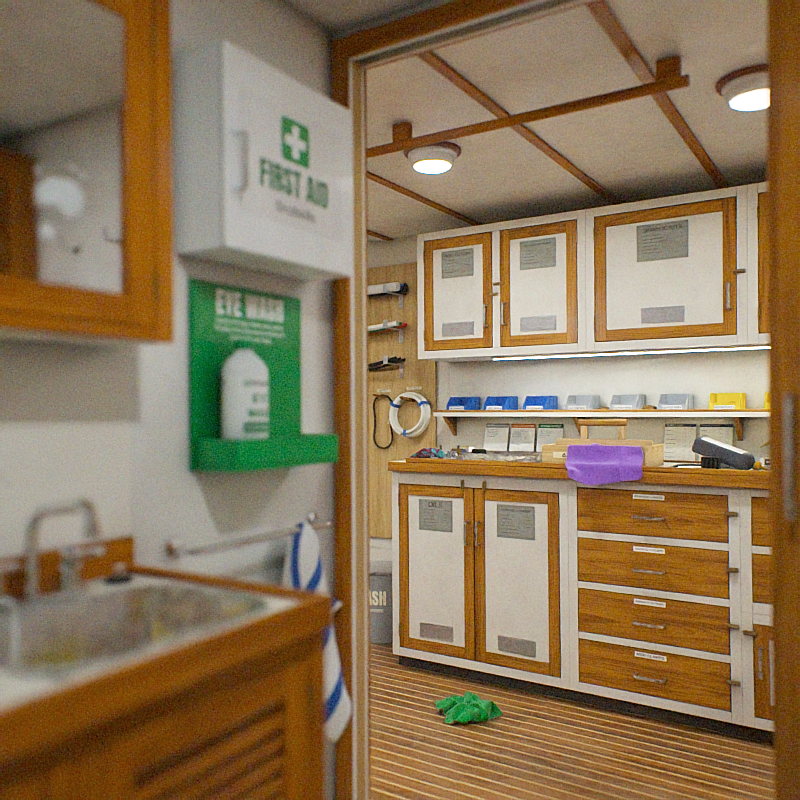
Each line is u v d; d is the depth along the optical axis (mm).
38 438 1153
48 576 1157
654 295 2946
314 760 1051
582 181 2944
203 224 1347
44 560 1152
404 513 3274
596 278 3063
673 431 3192
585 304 3086
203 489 1439
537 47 1869
